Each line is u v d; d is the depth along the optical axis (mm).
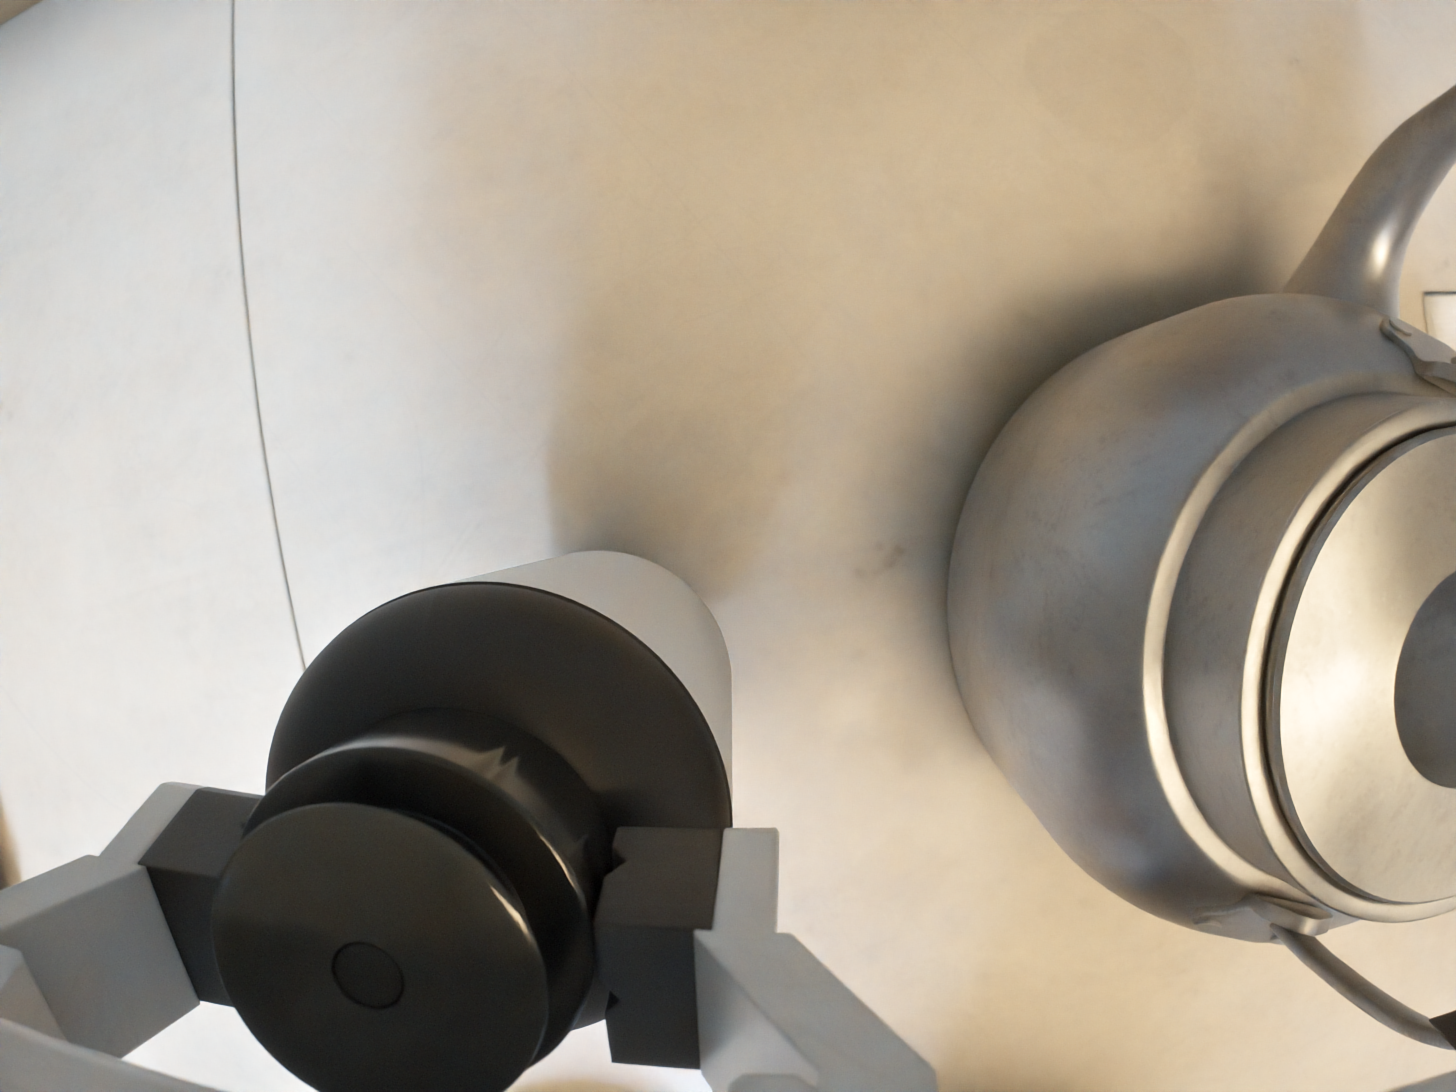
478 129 267
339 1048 72
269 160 271
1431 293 252
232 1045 288
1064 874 269
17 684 286
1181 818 166
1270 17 252
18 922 71
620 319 268
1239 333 175
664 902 84
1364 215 191
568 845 85
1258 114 254
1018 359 262
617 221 266
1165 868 173
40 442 280
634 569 190
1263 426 162
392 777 82
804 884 273
